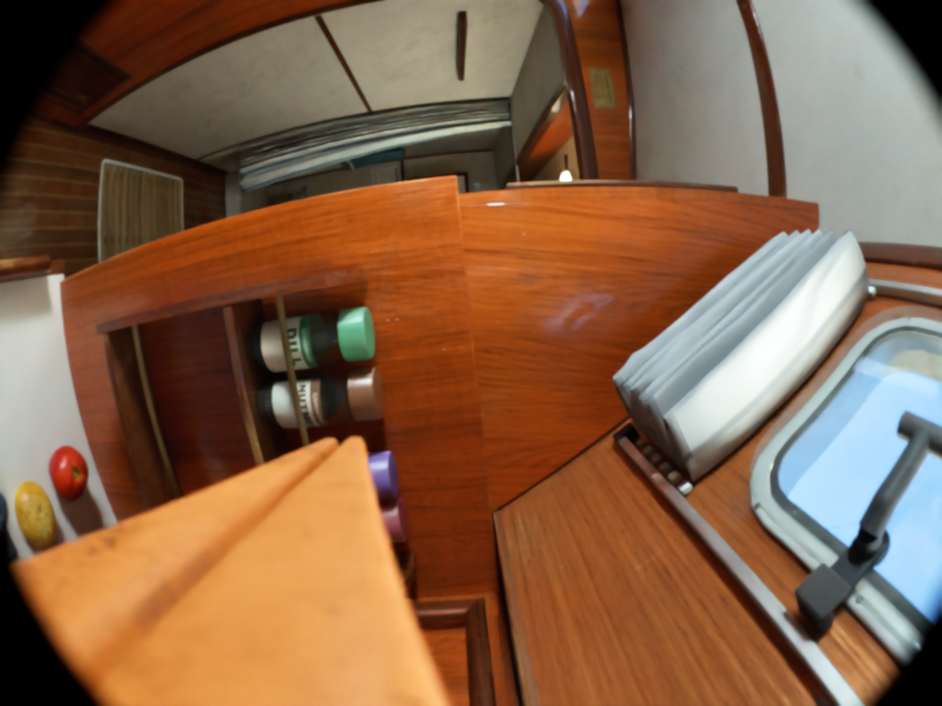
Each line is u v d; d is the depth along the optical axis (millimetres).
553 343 402
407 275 349
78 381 338
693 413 262
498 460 421
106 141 1005
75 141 798
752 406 259
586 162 977
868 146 278
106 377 341
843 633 105
